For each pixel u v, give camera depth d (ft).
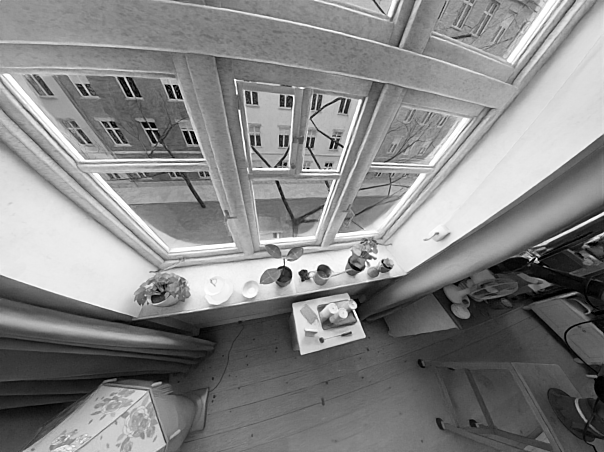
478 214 2.313
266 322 4.972
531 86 1.654
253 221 2.755
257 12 1.052
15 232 1.265
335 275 3.295
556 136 1.532
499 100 1.757
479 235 2.005
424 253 3.242
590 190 1.173
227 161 1.776
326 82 1.450
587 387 4.201
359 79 1.475
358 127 1.839
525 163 1.791
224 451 3.080
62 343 1.354
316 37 1.138
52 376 1.512
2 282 1.232
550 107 1.543
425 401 3.919
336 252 3.995
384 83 1.535
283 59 1.203
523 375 2.404
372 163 2.342
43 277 1.434
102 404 1.584
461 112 1.909
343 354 4.555
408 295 3.175
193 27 0.988
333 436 3.384
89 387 2.110
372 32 1.232
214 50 1.092
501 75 1.633
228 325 4.798
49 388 1.693
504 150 1.964
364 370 4.320
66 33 0.875
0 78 1.005
